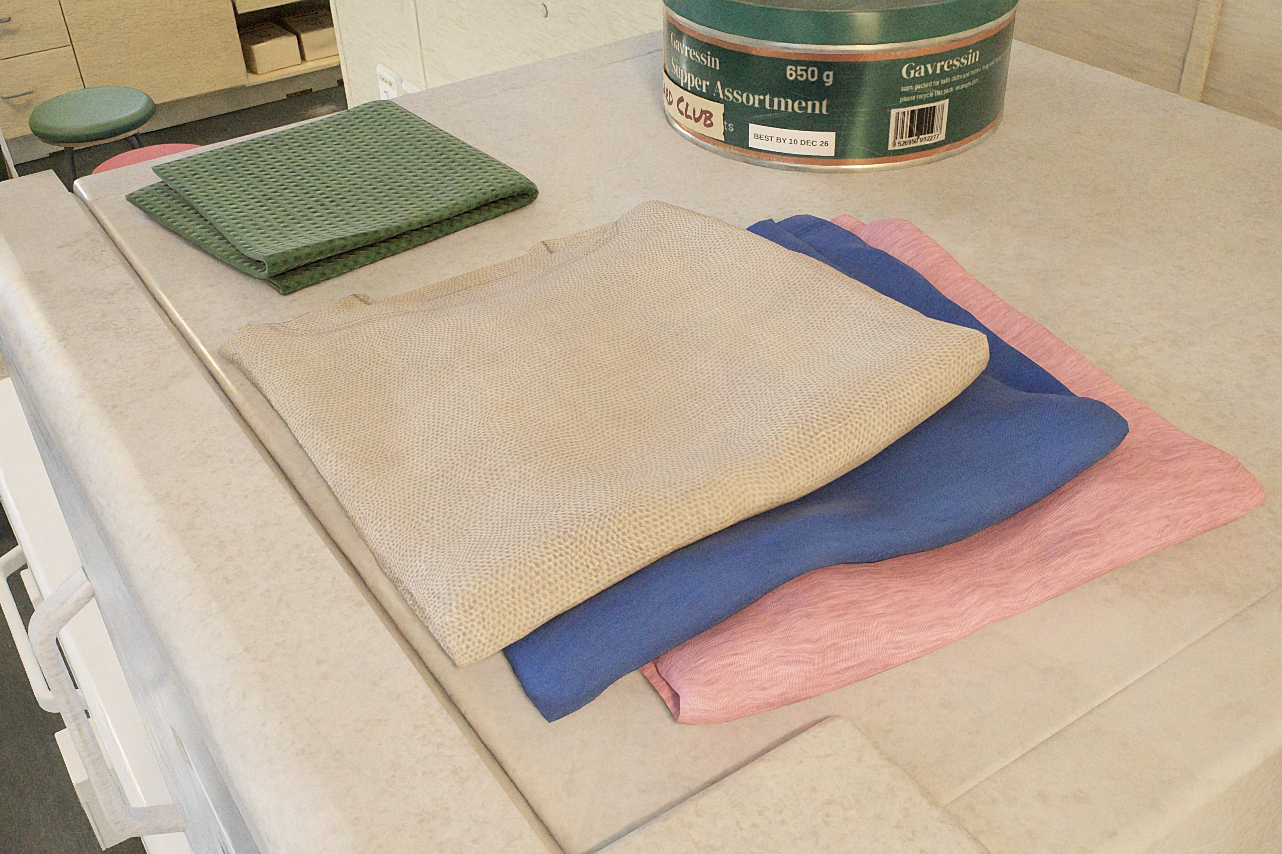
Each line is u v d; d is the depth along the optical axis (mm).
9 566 1572
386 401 483
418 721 359
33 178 676
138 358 523
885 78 647
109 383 509
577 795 351
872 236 572
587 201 658
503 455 435
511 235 629
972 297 523
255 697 369
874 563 404
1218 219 618
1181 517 413
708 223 558
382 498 431
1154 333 536
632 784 354
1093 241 604
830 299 486
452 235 632
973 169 674
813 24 632
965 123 682
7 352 633
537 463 429
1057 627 397
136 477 457
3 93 4470
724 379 463
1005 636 395
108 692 1357
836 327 473
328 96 5130
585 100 773
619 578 383
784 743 351
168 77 4759
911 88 653
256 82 4976
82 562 771
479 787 340
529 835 327
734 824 328
